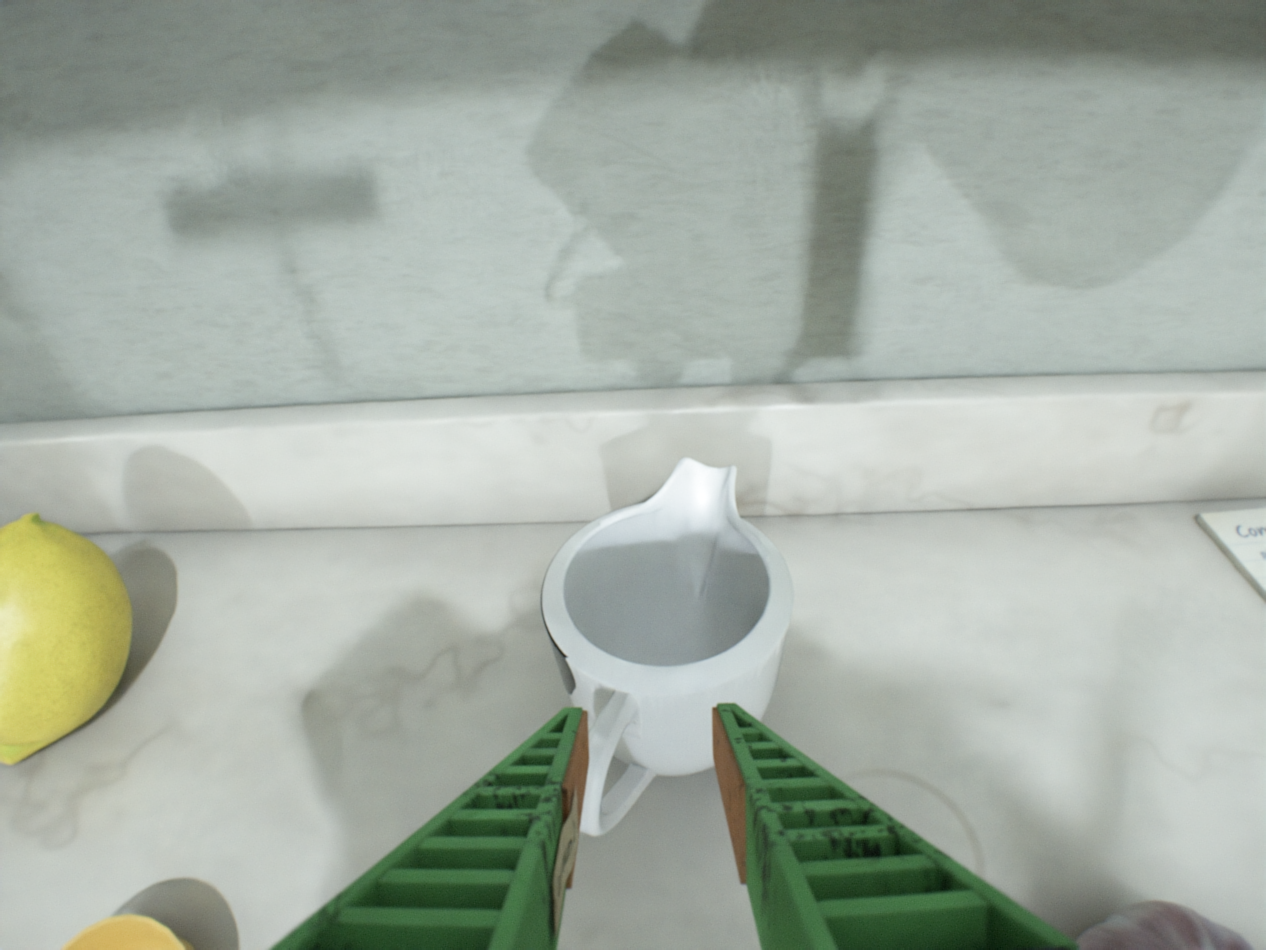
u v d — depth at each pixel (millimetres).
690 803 245
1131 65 235
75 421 347
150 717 285
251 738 275
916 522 346
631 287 301
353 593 335
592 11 233
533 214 281
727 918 215
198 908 223
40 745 263
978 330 309
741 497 347
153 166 269
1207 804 226
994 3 225
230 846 240
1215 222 270
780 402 313
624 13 233
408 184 274
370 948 67
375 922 67
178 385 340
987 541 332
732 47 239
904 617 302
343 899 71
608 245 289
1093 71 237
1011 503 345
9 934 215
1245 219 268
